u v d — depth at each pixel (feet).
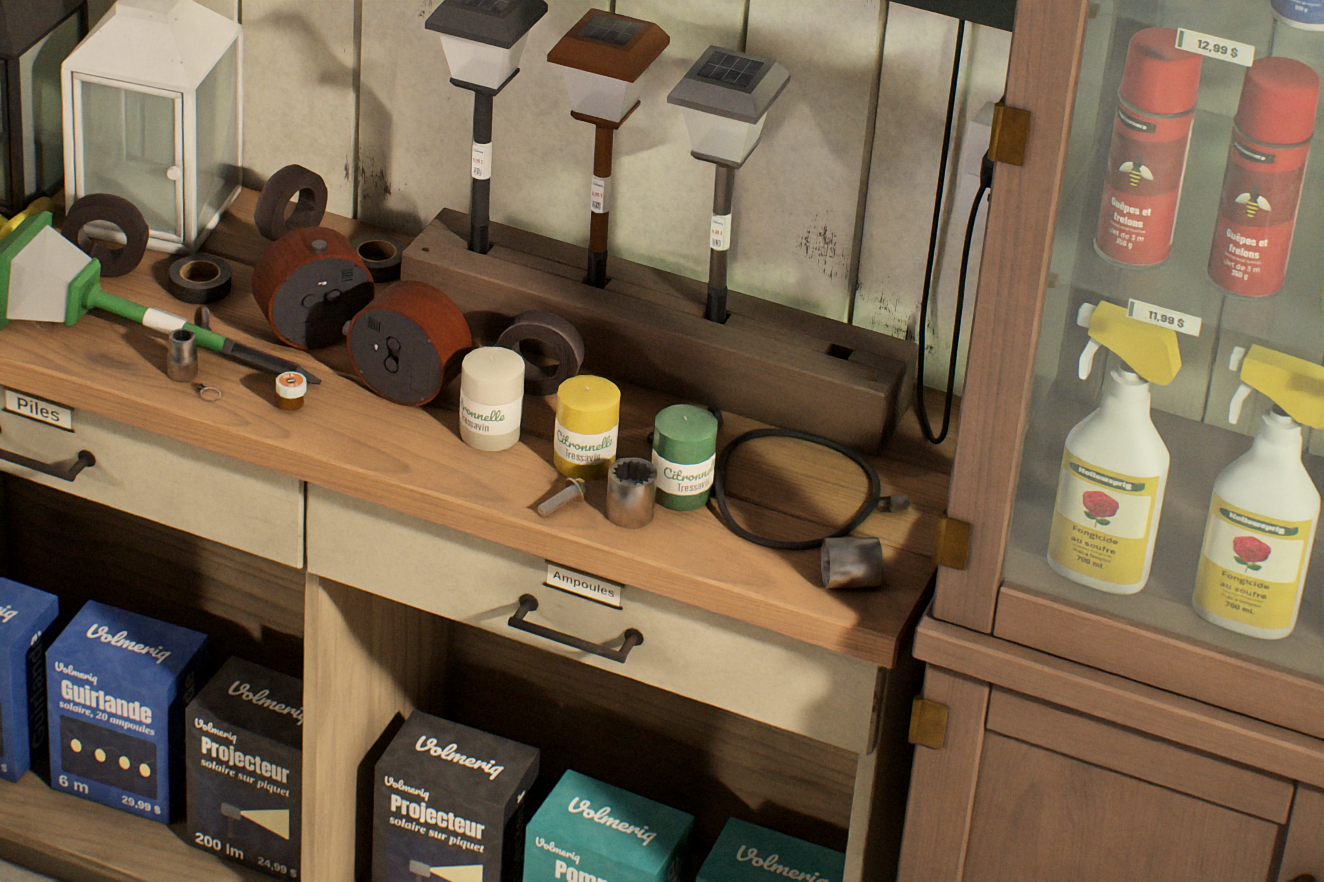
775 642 9.923
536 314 10.442
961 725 9.505
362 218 11.419
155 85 10.774
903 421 10.549
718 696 10.116
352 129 11.261
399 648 11.541
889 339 10.512
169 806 11.895
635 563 9.868
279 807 11.560
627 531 9.963
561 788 11.297
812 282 10.779
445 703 12.167
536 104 10.893
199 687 11.905
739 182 10.711
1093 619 9.150
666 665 10.143
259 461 10.295
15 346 10.586
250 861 11.756
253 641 12.494
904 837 9.793
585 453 10.108
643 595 10.048
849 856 10.301
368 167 11.303
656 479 9.950
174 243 11.083
